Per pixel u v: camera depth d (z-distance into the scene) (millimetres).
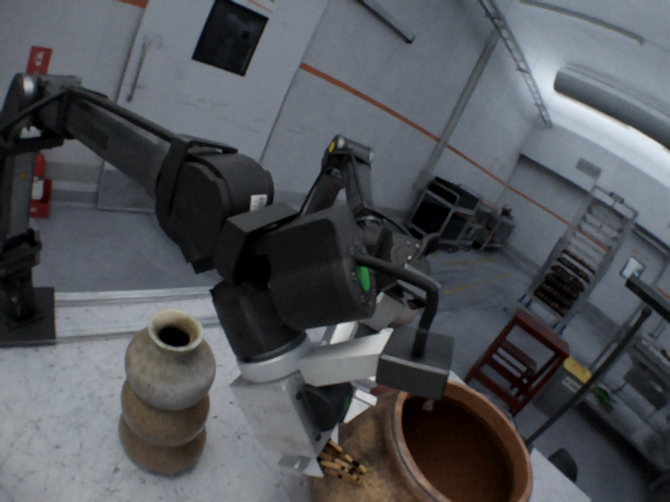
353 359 196
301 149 3014
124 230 1973
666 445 2205
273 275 197
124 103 1750
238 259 184
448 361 175
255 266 238
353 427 334
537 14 2938
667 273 4515
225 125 2335
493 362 2220
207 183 177
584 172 5614
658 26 1604
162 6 1530
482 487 371
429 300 171
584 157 5605
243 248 182
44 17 1106
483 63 3909
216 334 646
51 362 385
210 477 378
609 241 5440
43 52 1229
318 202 722
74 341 446
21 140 257
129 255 1791
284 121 2718
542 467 625
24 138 259
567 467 1175
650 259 4878
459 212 5327
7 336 341
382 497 249
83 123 205
